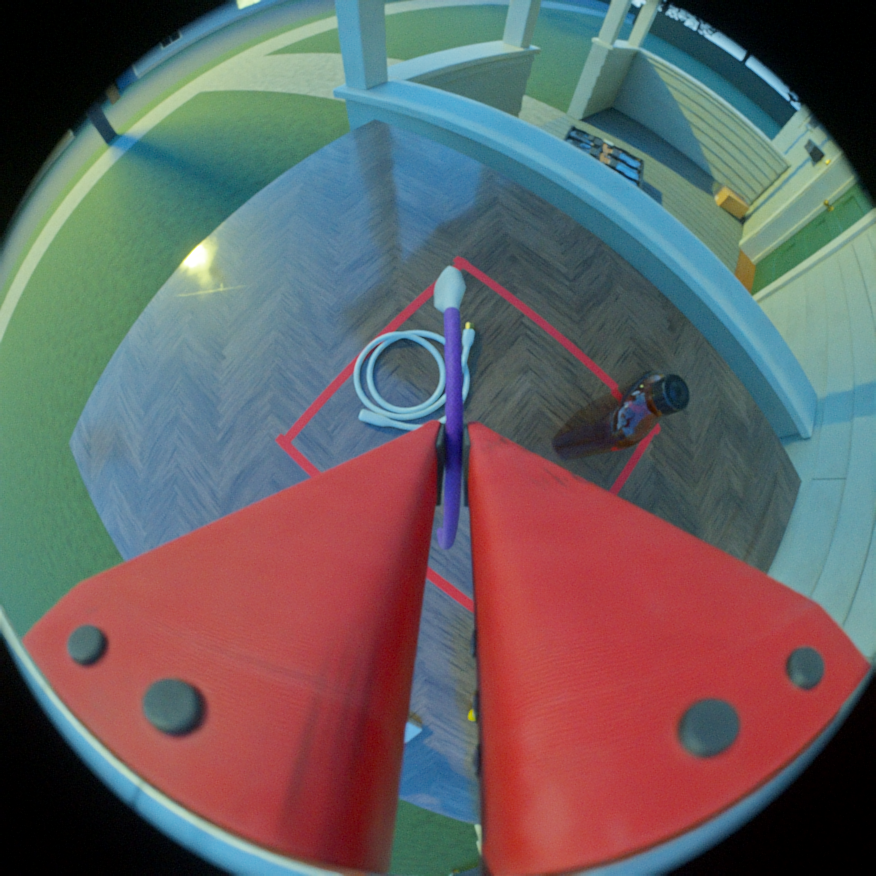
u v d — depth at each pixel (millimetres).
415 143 520
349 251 473
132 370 429
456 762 371
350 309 459
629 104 1603
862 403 345
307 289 461
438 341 459
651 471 450
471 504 64
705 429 465
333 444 433
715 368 483
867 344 342
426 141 522
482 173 512
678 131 1534
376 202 491
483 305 470
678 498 447
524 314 472
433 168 509
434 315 464
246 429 429
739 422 473
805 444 534
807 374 607
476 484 56
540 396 455
